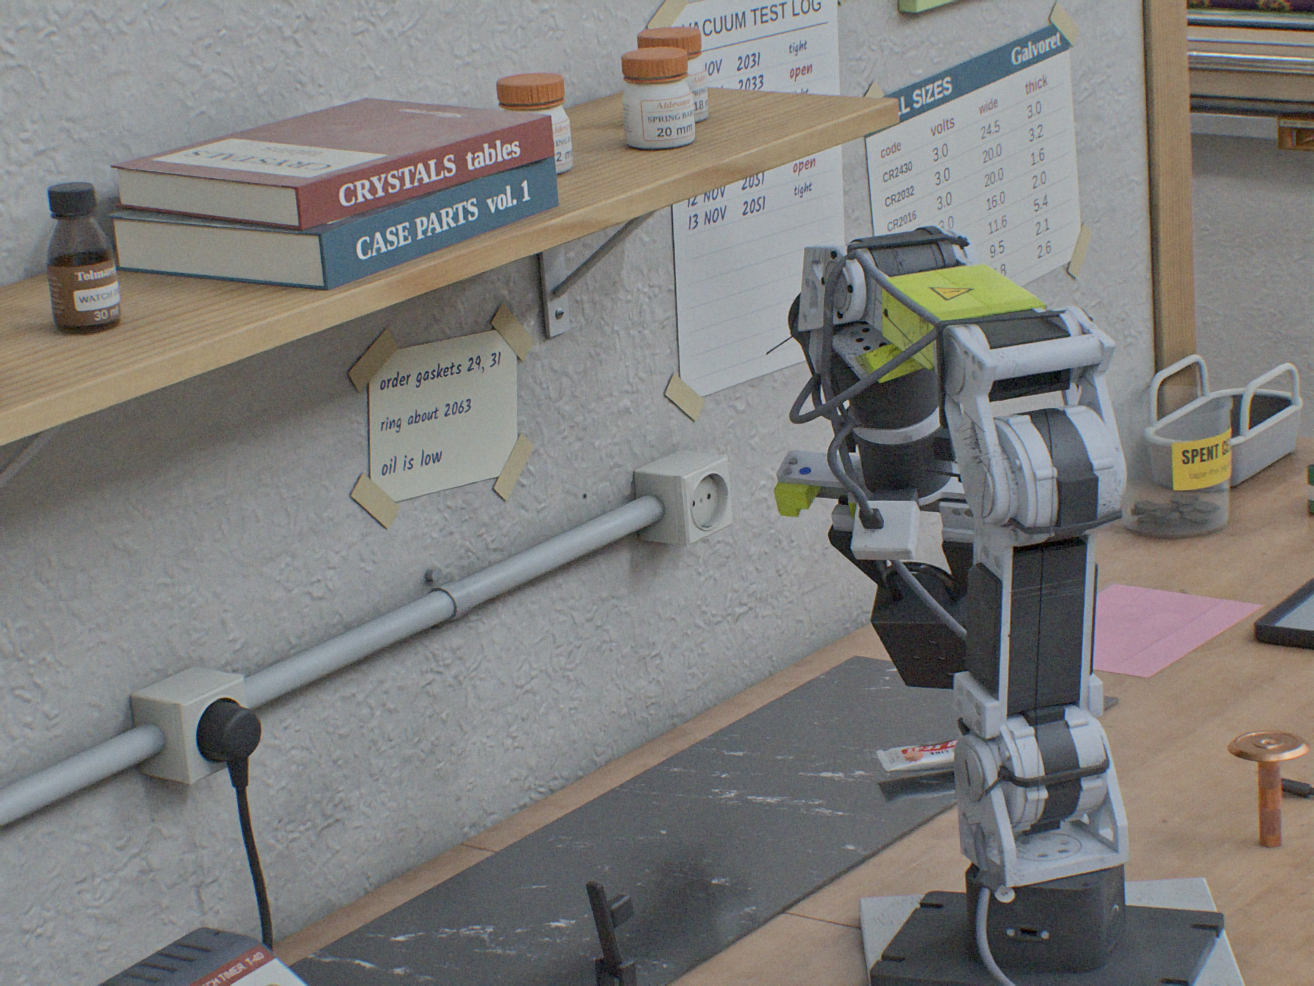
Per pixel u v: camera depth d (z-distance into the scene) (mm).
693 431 2664
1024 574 2119
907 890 2367
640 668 2651
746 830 2472
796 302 2336
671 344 2629
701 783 2558
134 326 1986
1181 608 2850
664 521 2609
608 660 2619
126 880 2251
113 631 2213
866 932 2276
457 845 2489
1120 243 3126
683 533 2603
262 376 2288
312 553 2348
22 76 2094
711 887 2384
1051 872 2173
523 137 2159
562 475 2547
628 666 2639
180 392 2232
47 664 2172
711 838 2462
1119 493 2083
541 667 2557
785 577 2785
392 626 2384
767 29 2669
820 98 2464
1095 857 2182
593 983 2255
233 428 2274
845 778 2550
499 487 2490
